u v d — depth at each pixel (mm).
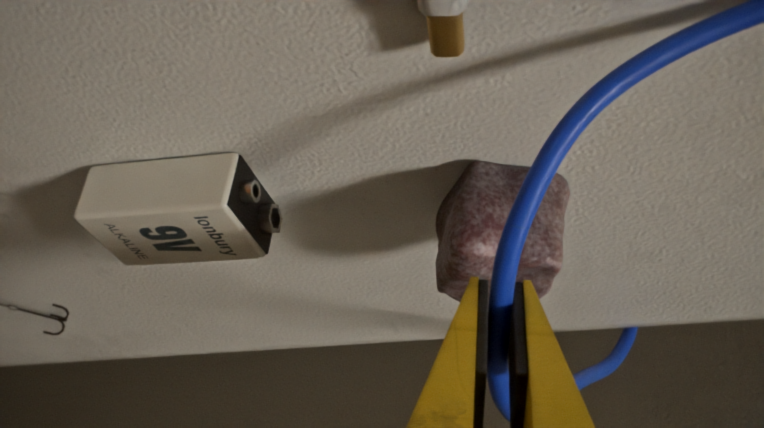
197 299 288
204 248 218
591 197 209
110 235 218
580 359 352
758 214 207
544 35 164
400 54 173
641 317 262
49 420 450
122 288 287
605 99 149
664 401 329
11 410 465
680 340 340
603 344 352
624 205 211
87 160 221
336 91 186
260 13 168
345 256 250
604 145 191
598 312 262
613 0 155
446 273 193
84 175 228
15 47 185
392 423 370
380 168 209
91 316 312
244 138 205
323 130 198
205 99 193
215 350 329
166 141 209
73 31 178
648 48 150
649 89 174
